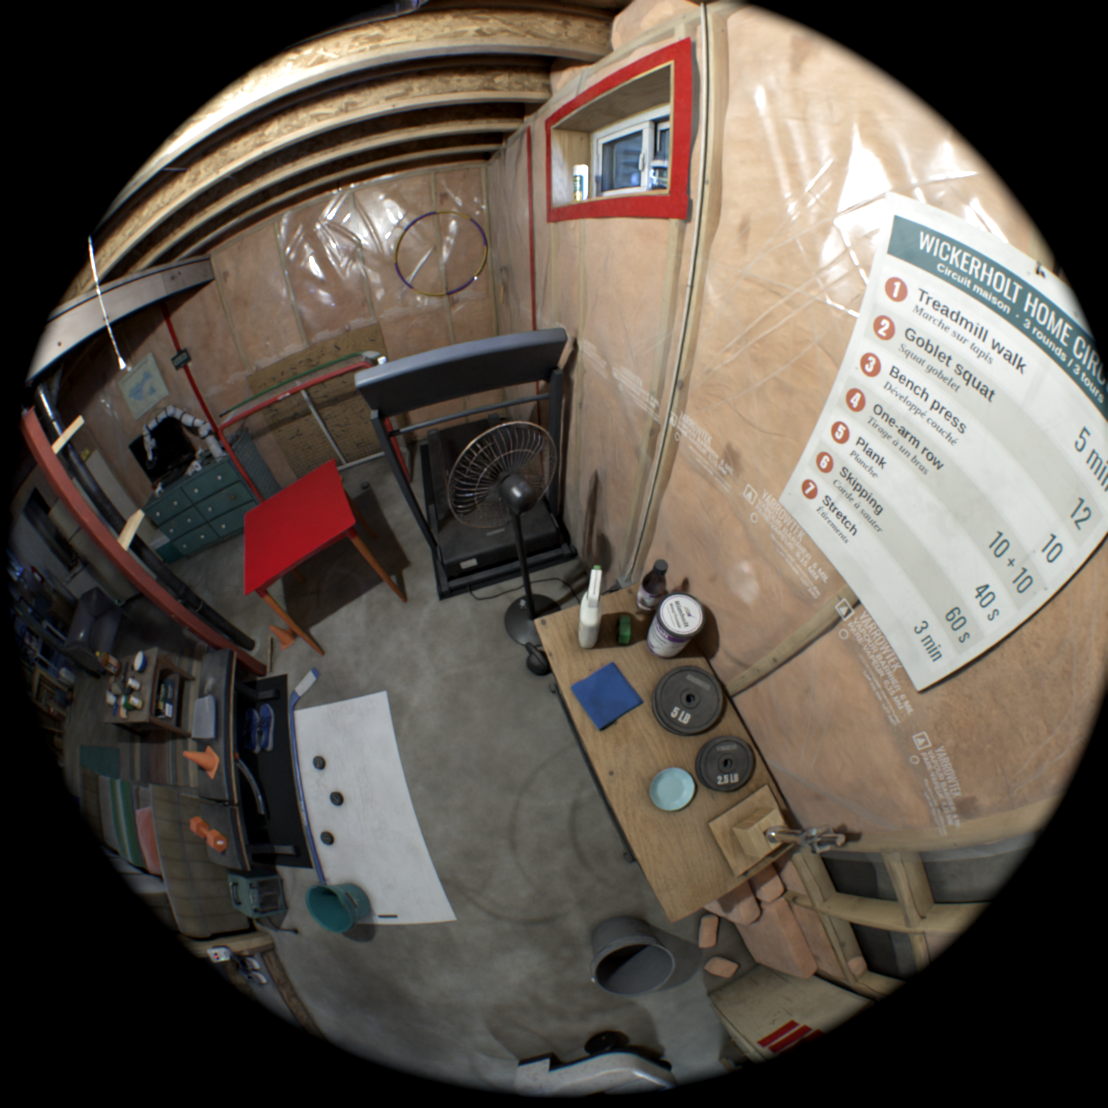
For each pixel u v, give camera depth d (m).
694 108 0.264
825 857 0.548
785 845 0.524
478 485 1.056
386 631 1.779
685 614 0.830
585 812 1.200
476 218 1.736
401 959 0.549
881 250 0.186
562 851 1.071
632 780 0.712
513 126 0.807
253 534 1.329
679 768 0.724
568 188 0.880
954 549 0.233
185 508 1.728
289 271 1.414
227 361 1.567
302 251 1.340
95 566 1.014
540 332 1.107
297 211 1.079
